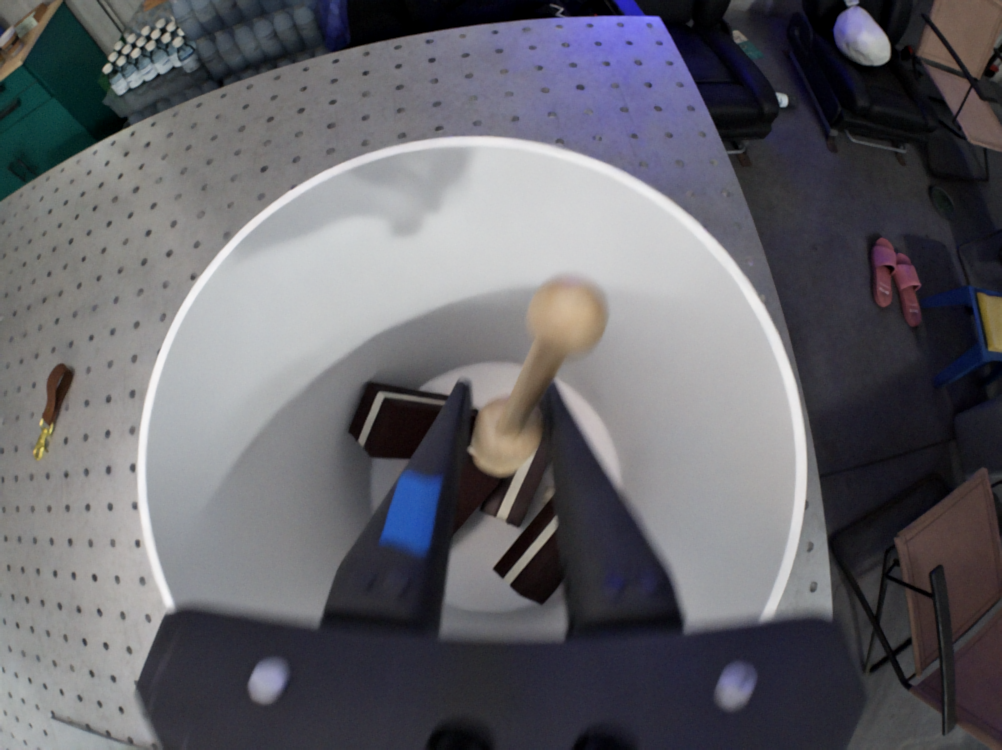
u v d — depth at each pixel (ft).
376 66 2.278
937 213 4.953
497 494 1.607
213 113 2.297
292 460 1.222
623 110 2.164
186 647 0.212
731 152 4.862
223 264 0.761
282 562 1.040
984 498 3.254
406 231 0.999
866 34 3.833
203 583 0.735
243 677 0.201
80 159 2.349
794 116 5.318
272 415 1.103
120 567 1.787
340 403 1.429
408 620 0.267
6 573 1.788
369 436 1.458
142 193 2.211
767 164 5.154
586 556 0.306
